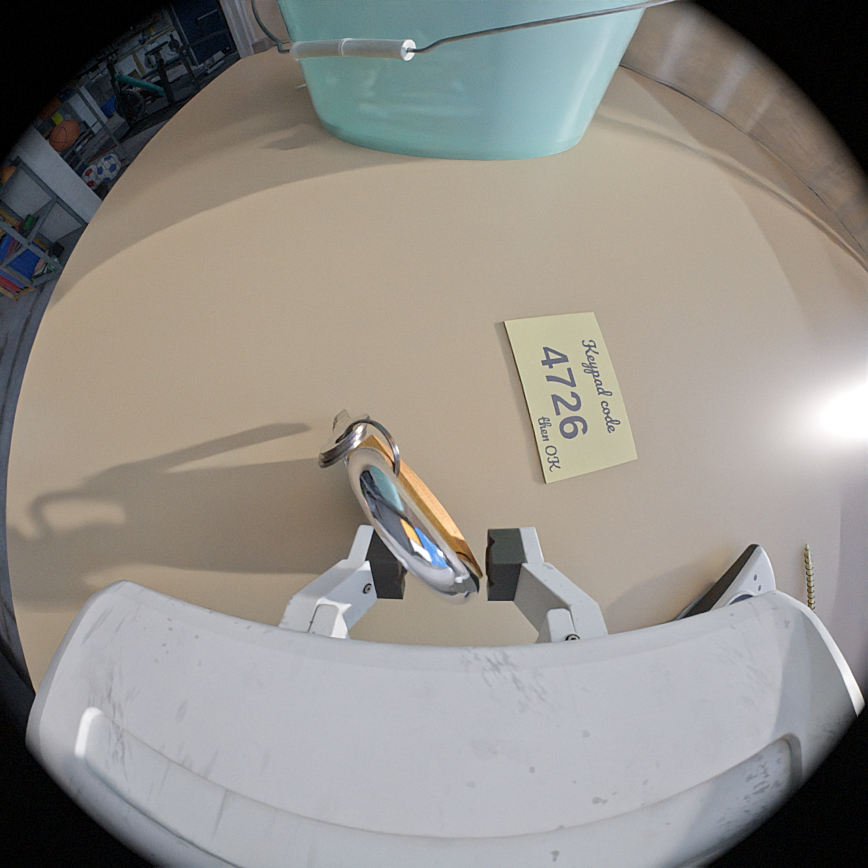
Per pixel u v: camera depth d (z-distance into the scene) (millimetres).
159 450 159
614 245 181
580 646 54
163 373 167
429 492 113
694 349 170
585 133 205
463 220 182
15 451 157
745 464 159
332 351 168
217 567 150
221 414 163
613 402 163
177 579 148
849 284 204
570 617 68
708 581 148
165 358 168
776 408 165
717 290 179
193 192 193
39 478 154
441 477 158
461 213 183
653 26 149
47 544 146
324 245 179
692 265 182
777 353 173
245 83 236
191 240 183
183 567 149
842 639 125
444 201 184
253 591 148
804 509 153
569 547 153
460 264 176
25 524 147
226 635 55
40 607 135
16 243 693
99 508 153
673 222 189
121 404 164
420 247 178
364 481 69
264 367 167
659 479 158
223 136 208
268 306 172
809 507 153
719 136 235
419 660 55
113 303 177
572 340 168
